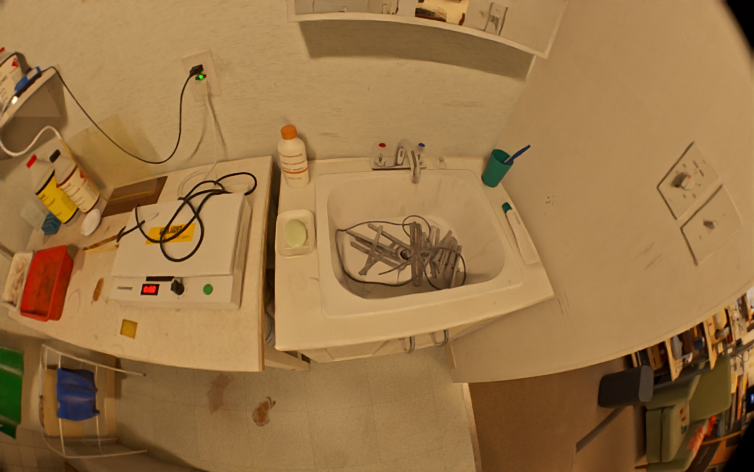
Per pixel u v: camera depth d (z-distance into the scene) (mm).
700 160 102
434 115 573
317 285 462
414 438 900
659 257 206
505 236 537
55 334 263
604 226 336
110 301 350
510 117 581
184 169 565
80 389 421
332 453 849
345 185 607
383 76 473
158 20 251
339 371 1076
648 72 154
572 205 420
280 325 415
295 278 466
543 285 478
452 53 430
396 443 887
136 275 336
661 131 171
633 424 682
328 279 461
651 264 224
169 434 760
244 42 357
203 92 401
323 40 389
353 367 1090
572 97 355
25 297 238
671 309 169
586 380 980
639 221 251
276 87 458
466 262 643
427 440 892
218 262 365
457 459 825
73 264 375
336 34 381
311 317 427
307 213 539
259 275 424
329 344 404
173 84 380
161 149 506
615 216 307
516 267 493
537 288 474
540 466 724
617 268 304
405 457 845
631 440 607
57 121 281
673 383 463
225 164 575
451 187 655
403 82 490
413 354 1135
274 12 321
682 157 138
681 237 159
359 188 628
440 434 907
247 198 516
